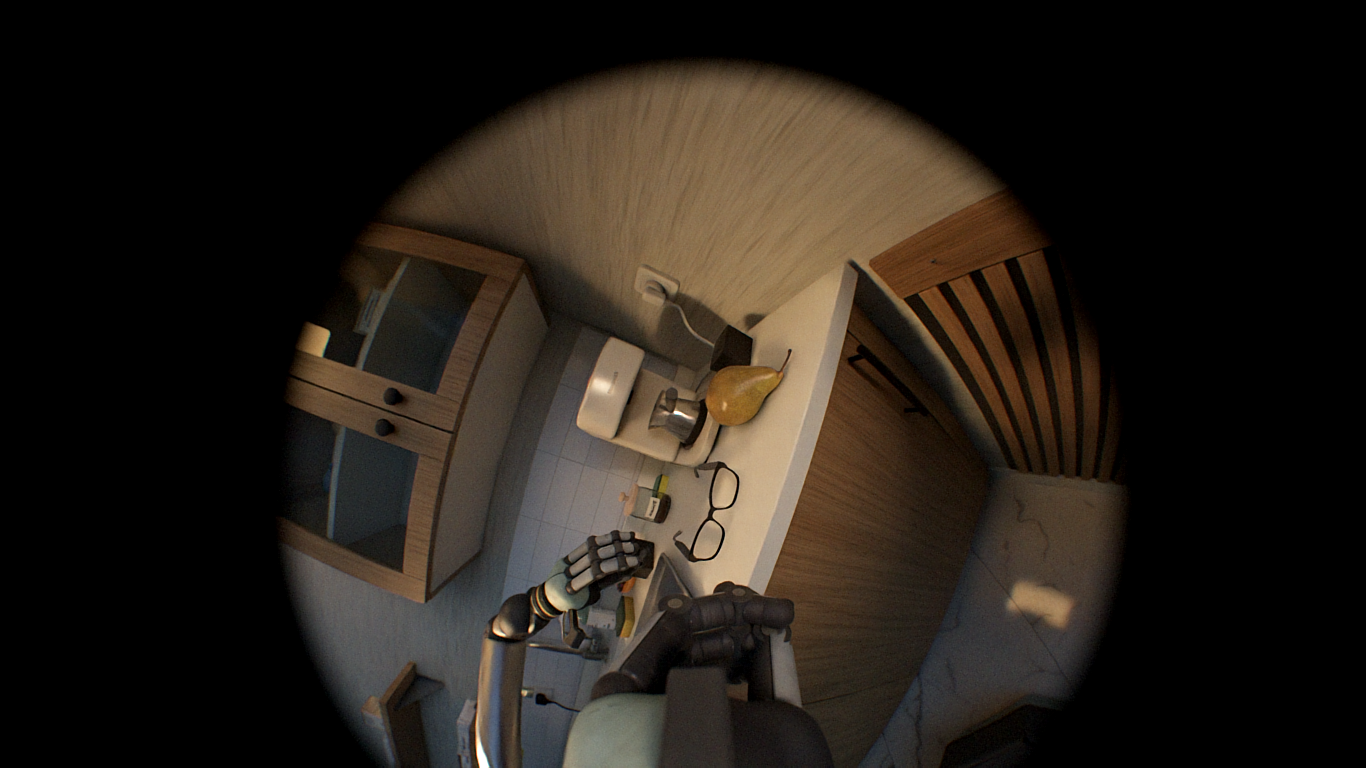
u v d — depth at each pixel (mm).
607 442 762
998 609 535
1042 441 371
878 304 320
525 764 776
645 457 793
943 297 243
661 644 100
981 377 328
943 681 595
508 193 258
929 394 418
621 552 360
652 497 595
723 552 334
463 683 676
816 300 299
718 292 429
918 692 646
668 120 154
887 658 502
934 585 533
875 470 379
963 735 404
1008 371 281
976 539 655
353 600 510
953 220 151
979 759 304
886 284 280
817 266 302
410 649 599
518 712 320
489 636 365
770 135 152
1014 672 432
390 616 568
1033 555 489
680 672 58
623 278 454
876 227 210
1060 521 439
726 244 316
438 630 636
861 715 519
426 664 622
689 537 450
